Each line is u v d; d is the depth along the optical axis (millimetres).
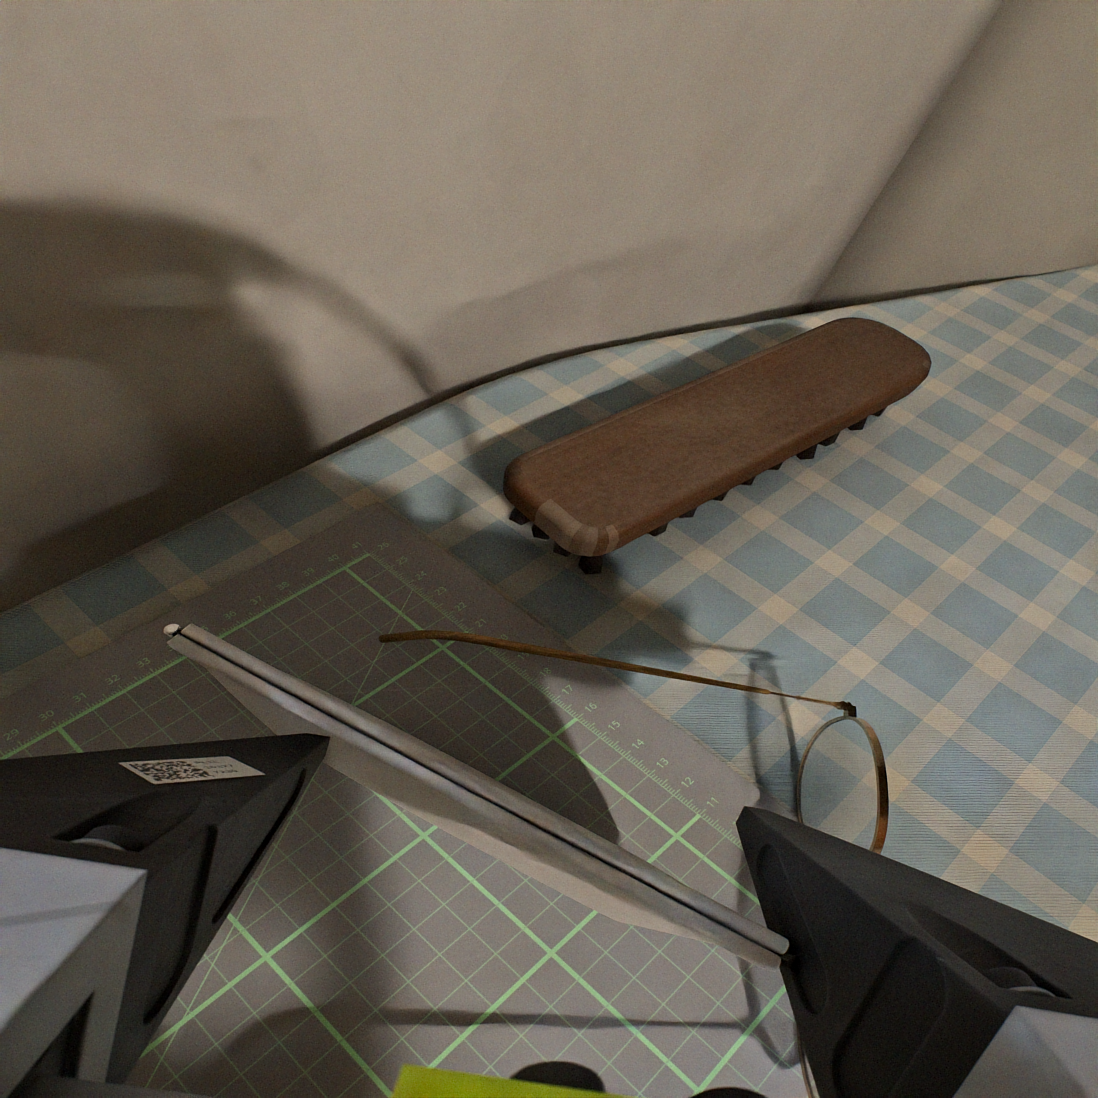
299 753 106
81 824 66
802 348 272
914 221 501
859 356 273
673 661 235
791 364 266
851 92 360
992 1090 60
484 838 137
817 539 270
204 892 74
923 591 260
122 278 188
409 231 241
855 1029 80
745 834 121
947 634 251
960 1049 64
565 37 218
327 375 275
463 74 205
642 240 345
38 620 222
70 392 206
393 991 173
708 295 452
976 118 433
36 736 200
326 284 236
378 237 234
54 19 137
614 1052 170
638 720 219
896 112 413
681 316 452
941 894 92
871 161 447
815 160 395
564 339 376
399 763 103
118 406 221
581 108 246
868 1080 75
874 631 249
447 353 316
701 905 96
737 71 286
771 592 254
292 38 167
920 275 526
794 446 247
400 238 241
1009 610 259
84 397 210
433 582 241
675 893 97
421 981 175
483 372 350
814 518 275
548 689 223
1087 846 212
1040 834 213
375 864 189
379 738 105
